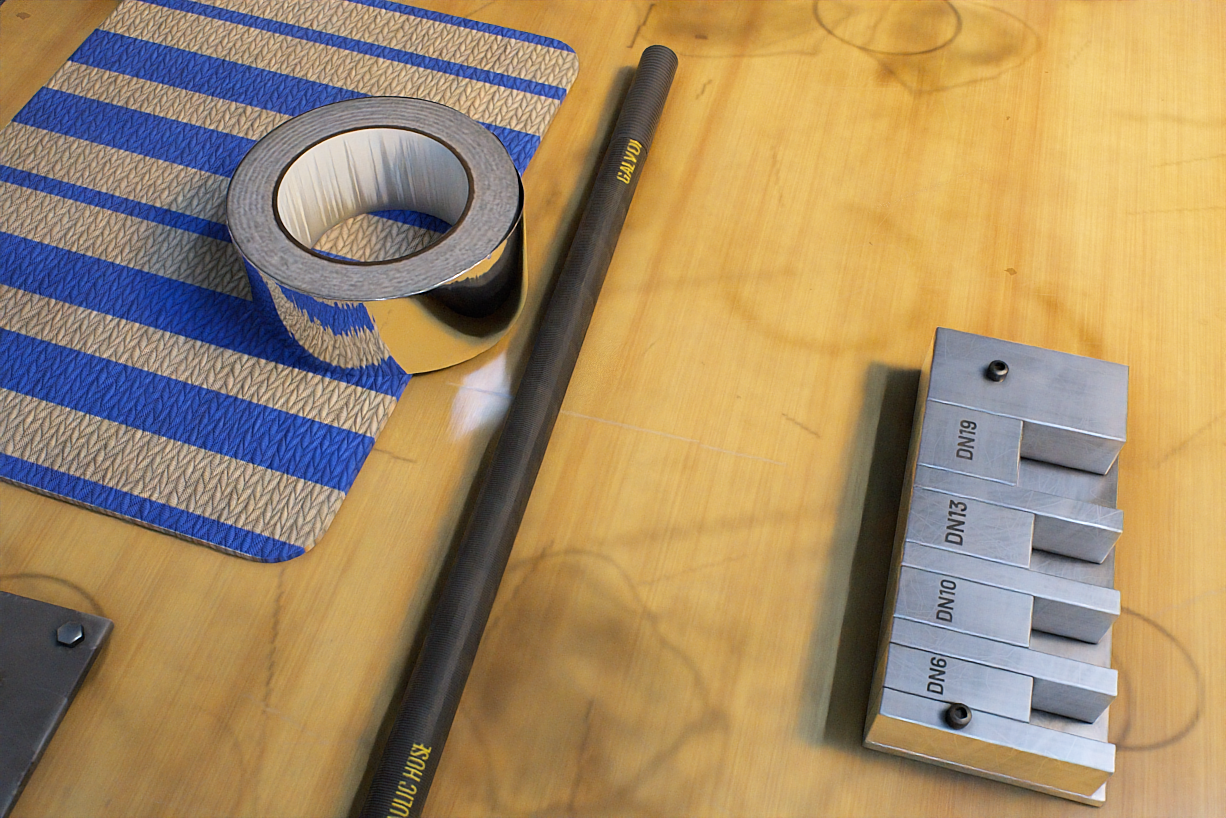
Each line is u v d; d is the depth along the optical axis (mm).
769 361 526
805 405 513
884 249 564
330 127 529
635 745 427
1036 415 474
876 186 588
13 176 577
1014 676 412
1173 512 485
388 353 500
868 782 421
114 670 441
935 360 489
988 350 492
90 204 568
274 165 515
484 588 443
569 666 444
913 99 624
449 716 419
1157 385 521
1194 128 615
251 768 421
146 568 464
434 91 616
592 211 551
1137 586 466
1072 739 400
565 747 426
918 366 525
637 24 656
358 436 495
